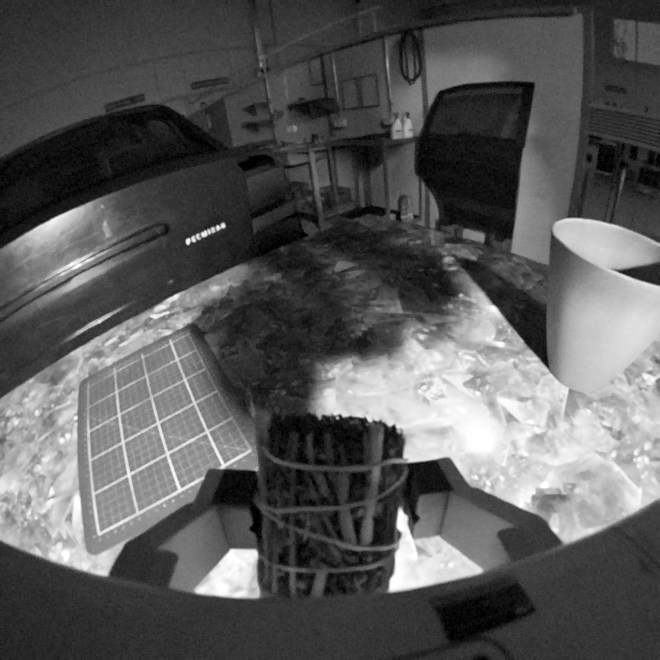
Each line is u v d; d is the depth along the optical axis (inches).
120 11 141.49
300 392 13.51
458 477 3.02
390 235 26.56
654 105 202.42
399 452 2.96
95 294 25.04
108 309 26.52
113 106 187.64
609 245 10.79
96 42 145.65
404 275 20.65
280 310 18.83
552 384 12.07
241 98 151.88
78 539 8.05
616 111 39.68
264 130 163.54
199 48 206.50
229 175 30.86
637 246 9.79
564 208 73.41
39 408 13.75
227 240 33.53
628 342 8.20
